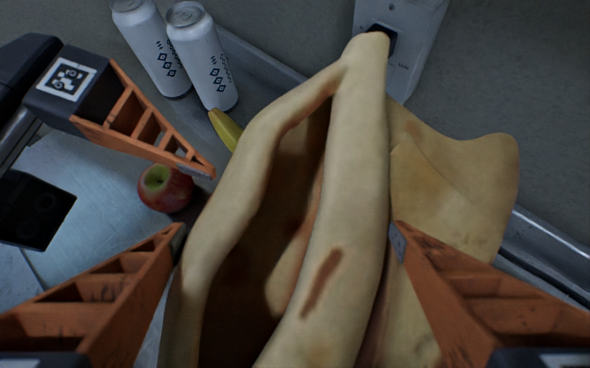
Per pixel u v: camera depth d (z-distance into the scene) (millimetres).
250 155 108
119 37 1049
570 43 222
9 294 567
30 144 1031
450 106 336
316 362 107
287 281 152
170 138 137
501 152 152
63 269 435
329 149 117
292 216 155
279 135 114
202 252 104
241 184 108
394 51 292
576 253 327
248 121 526
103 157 521
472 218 145
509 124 301
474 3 248
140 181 409
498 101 293
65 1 882
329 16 369
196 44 411
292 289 152
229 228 105
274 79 532
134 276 90
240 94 557
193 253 106
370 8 278
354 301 112
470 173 149
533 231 349
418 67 306
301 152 159
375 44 115
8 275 585
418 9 247
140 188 406
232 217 106
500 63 267
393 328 133
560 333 78
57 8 878
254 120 118
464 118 334
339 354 110
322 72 118
